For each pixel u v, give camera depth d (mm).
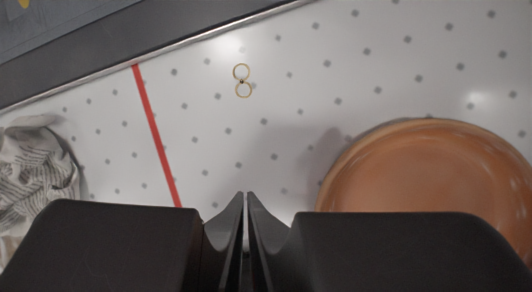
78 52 235
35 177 250
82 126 265
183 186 245
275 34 215
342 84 206
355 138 207
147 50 220
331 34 205
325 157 213
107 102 256
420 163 189
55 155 253
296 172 220
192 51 233
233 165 232
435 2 186
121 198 261
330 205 204
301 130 216
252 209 98
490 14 177
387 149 195
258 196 229
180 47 235
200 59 232
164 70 240
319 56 209
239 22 204
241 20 202
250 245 104
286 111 218
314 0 203
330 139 211
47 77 245
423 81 192
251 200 110
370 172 199
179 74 237
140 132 250
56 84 244
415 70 193
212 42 228
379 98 200
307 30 209
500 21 176
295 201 222
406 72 194
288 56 214
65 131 271
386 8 194
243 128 227
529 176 156
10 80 257
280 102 219
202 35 211
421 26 189
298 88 214
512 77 176
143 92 247
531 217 161
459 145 180
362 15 199
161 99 243
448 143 183
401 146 192
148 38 218
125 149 256
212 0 204
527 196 161
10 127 233
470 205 182
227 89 228
